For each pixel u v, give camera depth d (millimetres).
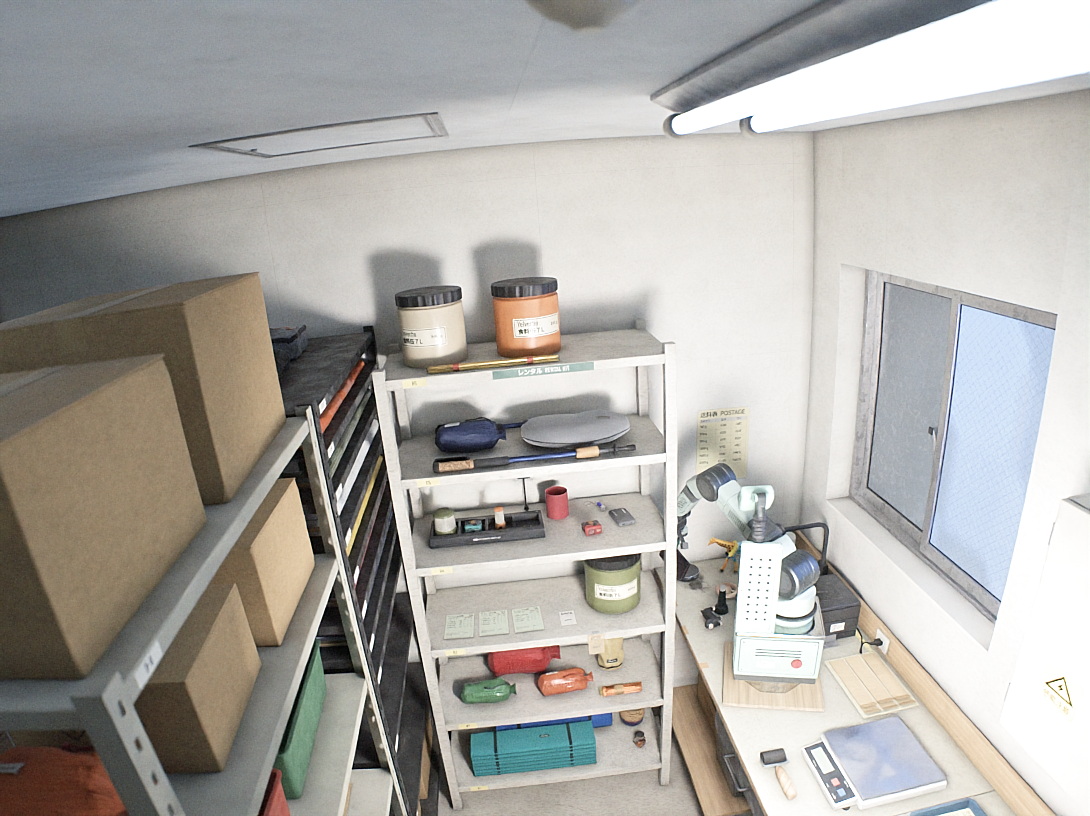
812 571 1790
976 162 1395
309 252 2180
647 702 2380
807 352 2419
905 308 1983
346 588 1520
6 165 972
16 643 573
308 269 2198
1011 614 1411
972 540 1704
